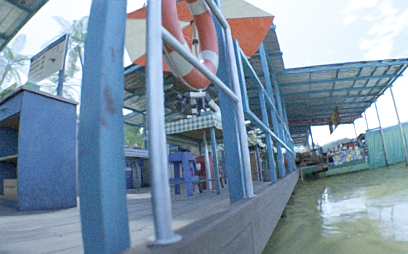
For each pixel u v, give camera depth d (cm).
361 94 819.8
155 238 43.9
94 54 47.3
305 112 1087.8
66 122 168.8
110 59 48.0
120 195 43.4
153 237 45.2
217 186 209.0
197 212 113.3
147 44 54.3
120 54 51.4
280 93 780.6
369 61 540.4
